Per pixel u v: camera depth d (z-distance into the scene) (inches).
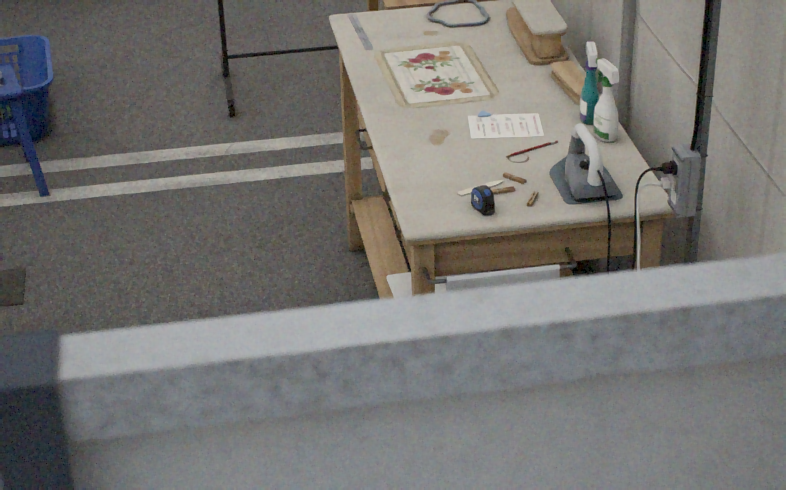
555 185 157.39
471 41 190.37
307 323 21.80
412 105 174.71
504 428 23.26
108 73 270.39
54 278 210.85
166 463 22.48
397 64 184.77
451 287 150.80
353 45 190.20
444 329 21.58
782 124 135.09
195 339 21.52
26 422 20.82
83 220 224.75
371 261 196.33
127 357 21.18
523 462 23.68
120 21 291.27
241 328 21.73
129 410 21.21
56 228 222.90
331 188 231.39
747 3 140.97
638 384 23.26
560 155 163.15
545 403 23.14
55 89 265.06
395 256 197.25
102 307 204.13
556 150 164.18
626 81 179.64
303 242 217.64
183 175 236.23
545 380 22.20
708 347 22.41
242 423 22.35
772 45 135.74
